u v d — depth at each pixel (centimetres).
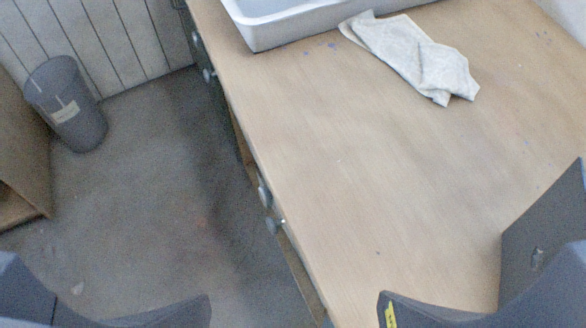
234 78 50.0
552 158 41.2
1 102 121.1
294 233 38.5
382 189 40.4
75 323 5.7
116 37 148.4
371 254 36.7
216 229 134.9
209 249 130.9
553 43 52.9
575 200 22.9
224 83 49.9
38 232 135.8
